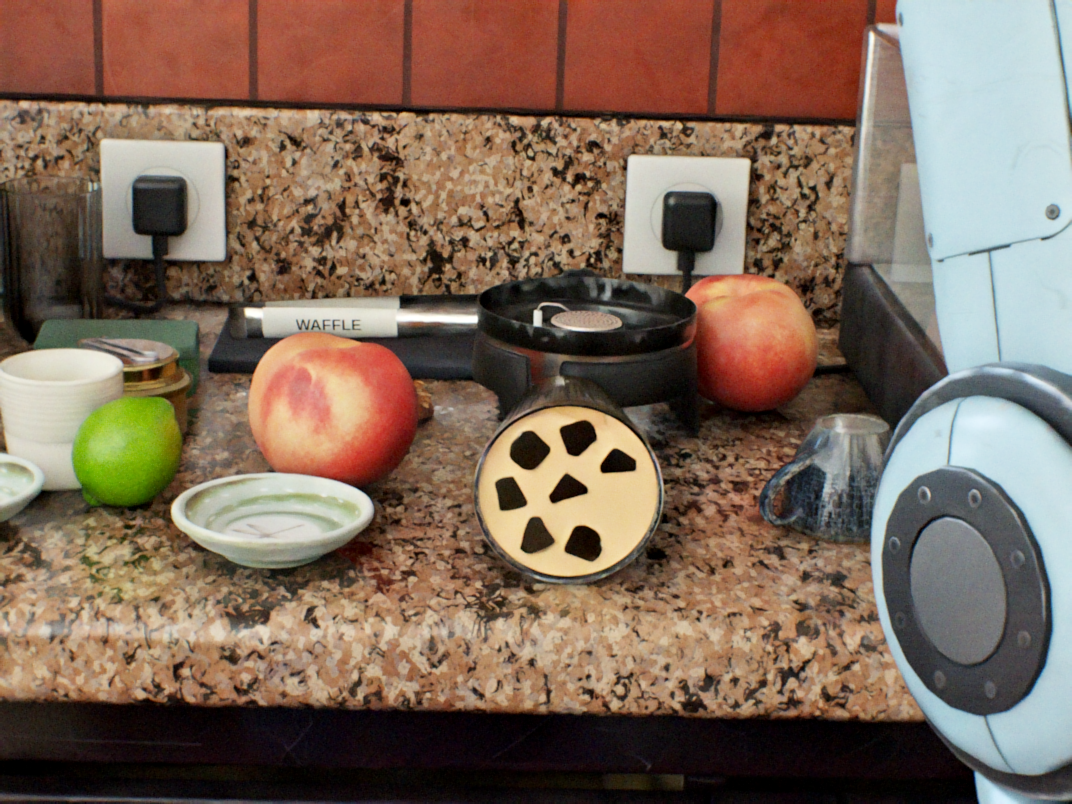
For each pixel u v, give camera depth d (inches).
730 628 36.80
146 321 50.32
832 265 57.03
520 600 37.46
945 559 21.06
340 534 37.95
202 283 56.85
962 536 20.78
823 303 57.35
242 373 50.69
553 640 36.57
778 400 48.04
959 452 20.92
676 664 36.66
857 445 40.65
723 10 55.41
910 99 22.53
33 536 39.69
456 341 52.78
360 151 55.83
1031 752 20.62
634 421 48.08
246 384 49.85
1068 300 20.59
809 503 40.92
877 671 36.78
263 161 55.86
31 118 55.40
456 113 55.90
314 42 55.47
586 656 36.60
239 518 39.99
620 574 38.85
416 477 43.75
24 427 41.60
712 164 55.73
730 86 56.03
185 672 36.53
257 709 38.93
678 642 36.64
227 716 38.96
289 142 55.72
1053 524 19.83
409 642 36.50
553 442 37.89
